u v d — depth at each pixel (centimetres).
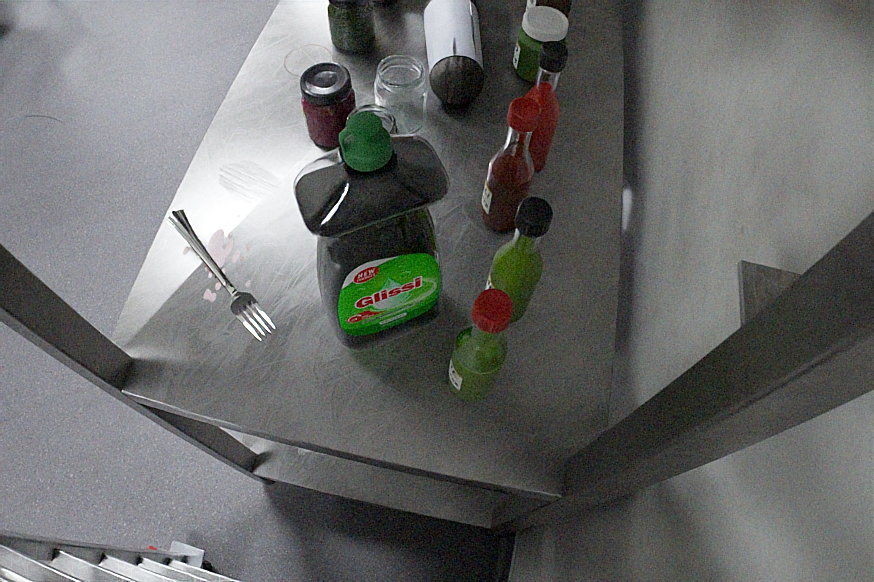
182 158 155.2
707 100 48.9
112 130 160.2
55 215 146.3
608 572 50.9
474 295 58.9
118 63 173.8
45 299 40.0
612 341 57.0
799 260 29.8
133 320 56.8
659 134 63.6
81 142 158.2
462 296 58.9
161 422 66.0
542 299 58.9
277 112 69.6
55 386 124.6
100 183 151.2
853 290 15.5
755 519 28.6
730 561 30.0
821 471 23.8
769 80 36.3
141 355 55.1
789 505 25.7
